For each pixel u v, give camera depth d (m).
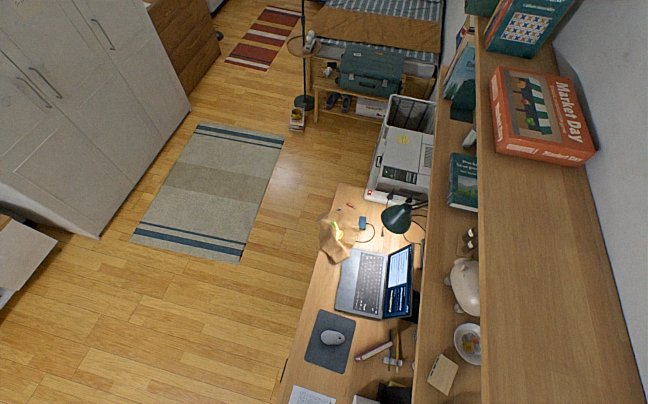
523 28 0.798
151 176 2.464
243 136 2.733
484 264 0.528
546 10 0.751
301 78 3.209
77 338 1.823
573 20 0.836
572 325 0.479
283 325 1.916
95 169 1.955
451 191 0.953
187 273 2.061
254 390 1.727
